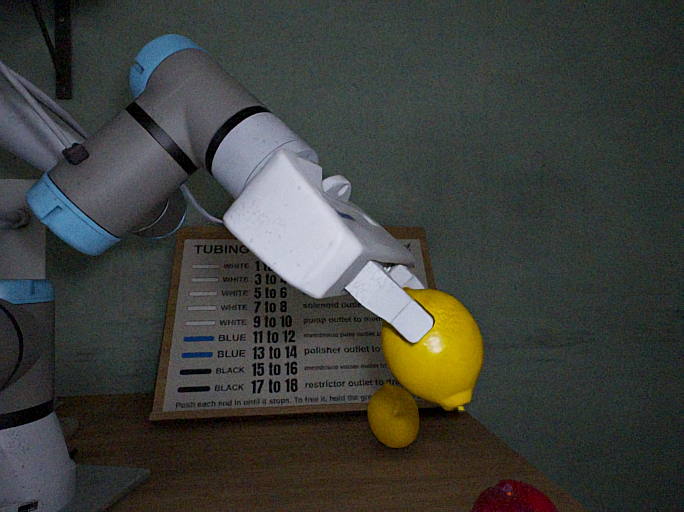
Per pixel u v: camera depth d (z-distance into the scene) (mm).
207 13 925
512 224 992
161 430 678
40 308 448
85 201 319
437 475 527
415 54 972
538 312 996
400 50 969
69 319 889
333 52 953
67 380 887
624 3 1027
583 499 1001
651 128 1031
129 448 613
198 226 873
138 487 506
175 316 775
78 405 806
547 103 1004
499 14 994
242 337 767
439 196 975
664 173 1034
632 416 1016
